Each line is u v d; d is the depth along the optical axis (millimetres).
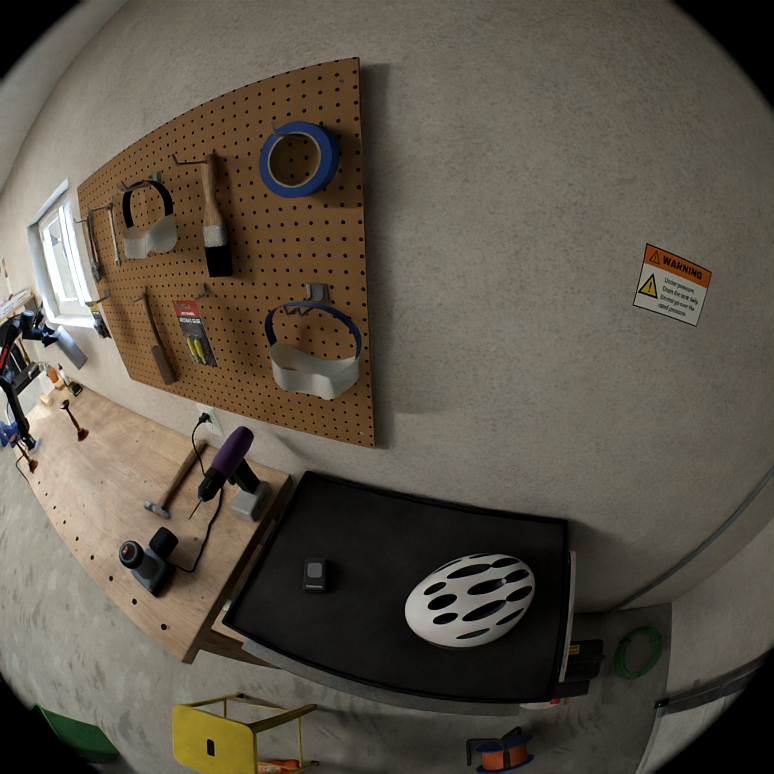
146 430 1014
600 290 375
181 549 660
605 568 779
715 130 125
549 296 411
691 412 402
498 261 409
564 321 423
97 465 849
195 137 375
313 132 317
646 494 548
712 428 393
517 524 667
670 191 241
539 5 138
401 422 640
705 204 216
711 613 510
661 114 175
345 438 684
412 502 743
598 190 296
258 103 326
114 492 770
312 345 565
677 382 390
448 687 377
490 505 716
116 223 530
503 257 403
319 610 526
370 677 406
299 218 432
